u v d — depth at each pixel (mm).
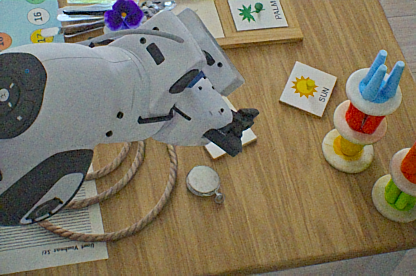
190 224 1260
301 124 1390
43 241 1213
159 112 809
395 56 1501
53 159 740
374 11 1556
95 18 1459
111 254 1216
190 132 877
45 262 1195
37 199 750
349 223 1296
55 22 1439
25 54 705
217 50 851
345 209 1309
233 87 854
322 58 1476
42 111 691
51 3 1461
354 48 1499
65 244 1215
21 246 1204
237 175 1318
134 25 1418
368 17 1546
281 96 1408
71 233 1214
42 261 1196
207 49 854
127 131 792
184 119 856
